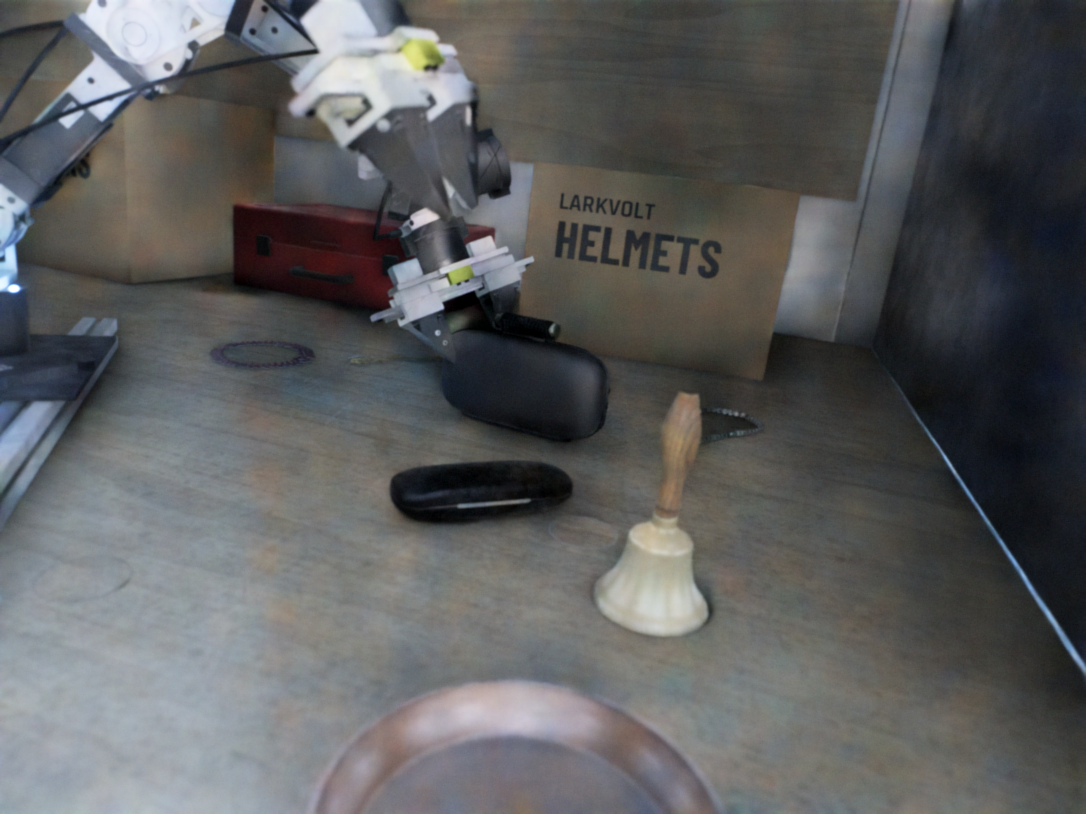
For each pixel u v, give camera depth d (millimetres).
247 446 722
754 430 938
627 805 349
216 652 430
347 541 569
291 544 556
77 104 666
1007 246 847
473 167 487
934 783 392
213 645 435
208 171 1507
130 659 415
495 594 522
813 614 543
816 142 1541
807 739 415
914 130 1493
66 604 455
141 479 629
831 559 631
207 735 369
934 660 503
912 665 494
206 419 778
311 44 718
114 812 320
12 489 553
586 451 814
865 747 413
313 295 1444
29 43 2033
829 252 1597
